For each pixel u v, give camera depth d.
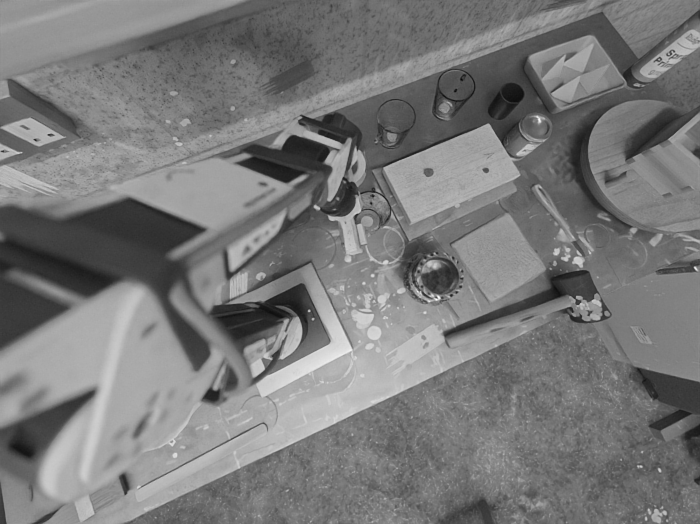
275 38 0.410
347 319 0.520
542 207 0.567
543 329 1.369
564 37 0.655
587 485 1.232
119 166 0.516
